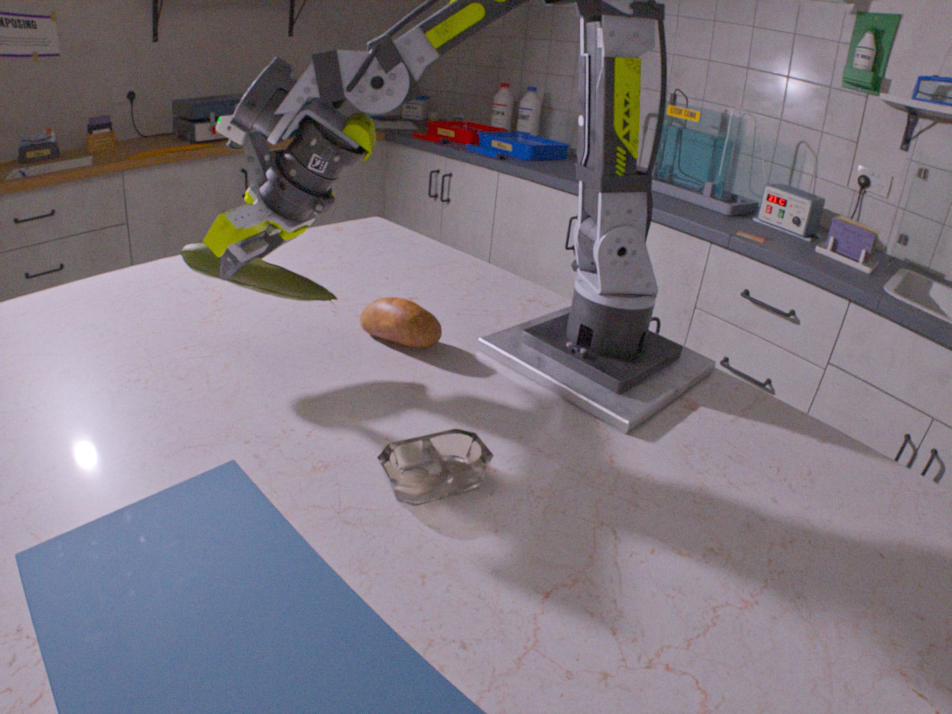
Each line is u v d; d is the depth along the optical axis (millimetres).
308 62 2406
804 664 314
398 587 365
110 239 1668
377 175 2294
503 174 1808
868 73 1242
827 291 1124
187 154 1703
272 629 317
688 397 615
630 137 508
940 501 467
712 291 1361
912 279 1263
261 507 409
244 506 407
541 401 584
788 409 610
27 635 277
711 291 1364
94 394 513
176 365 578
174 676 274
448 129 2067
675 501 462
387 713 278
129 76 1896
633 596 371
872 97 1316
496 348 647
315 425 514
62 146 1834
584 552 407
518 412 563
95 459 431
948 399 946
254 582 347
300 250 922
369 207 2339
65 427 461
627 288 591
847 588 372
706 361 665
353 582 365
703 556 407
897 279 1160
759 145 1656
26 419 461
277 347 633
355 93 442
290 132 461
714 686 304
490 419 548
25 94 1651
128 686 261
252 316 696
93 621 293
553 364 624
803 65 1441
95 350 588
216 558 359
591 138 543
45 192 1444
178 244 1852
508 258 1899
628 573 390
